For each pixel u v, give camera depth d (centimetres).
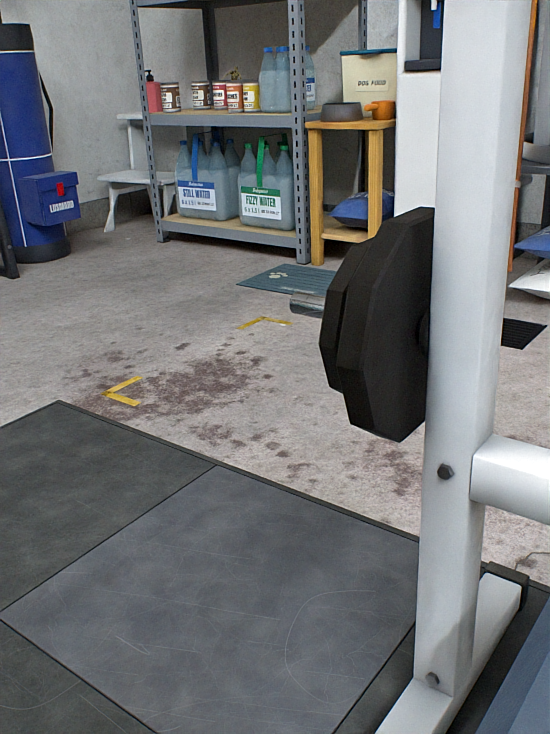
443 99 54.4
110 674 87.5
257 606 97.2
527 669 30.9
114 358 183.6
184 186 289.4
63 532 114.7
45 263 277.1
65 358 185.2
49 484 128.2
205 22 296.7
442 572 71.3
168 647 91.1
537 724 27.8
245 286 236.2
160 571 104.8
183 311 215.8
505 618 88.5
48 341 197.4
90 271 263.1
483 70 51.8
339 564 104.4
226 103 276.5
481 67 51.8
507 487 63.1
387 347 60.4
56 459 136.3
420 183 227.1
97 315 216.1
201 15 299.8
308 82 249.0
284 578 102.1
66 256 285.8
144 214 357.3
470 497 66.0
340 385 65.1
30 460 136.4
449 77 53.5
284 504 119.1
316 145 237.9
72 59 305.0
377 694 82.9
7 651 91.7
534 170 178.6
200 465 131.8
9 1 277.1
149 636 93.0
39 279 256.3
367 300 56.9
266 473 129.3
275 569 104.0
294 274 245.6
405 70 218.4
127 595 100.4
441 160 56.2
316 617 94.7
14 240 275.6
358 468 129.4
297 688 84.2
